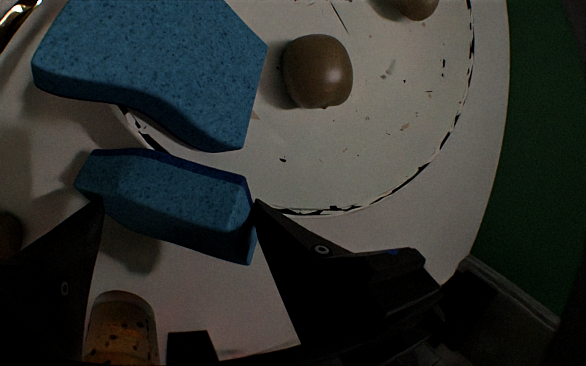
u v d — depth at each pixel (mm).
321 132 179
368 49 181
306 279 90
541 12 206
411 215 323
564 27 170
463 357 2240
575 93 206
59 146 127
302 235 99
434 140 202
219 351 271
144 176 94
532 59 280
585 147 211
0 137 95
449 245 440
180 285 211
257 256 235
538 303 321
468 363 2125
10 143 102
